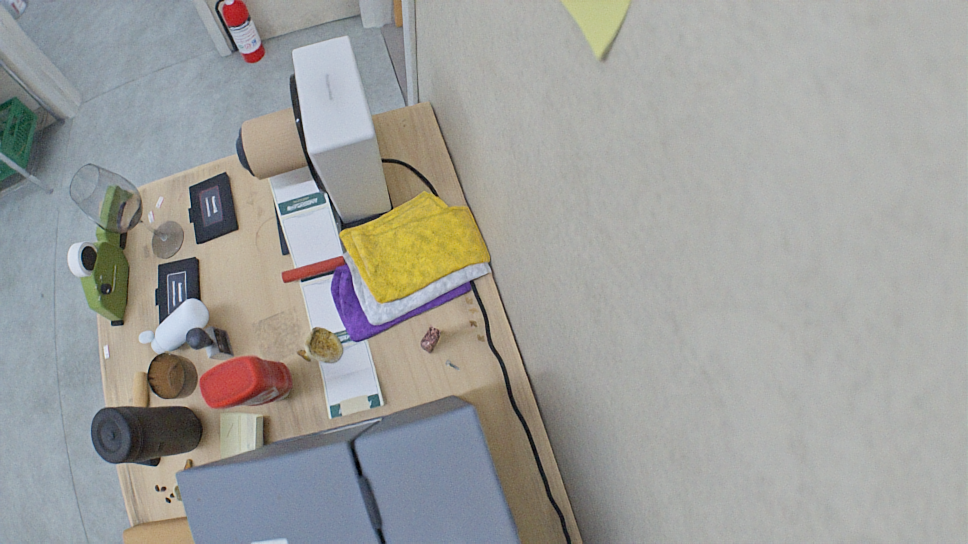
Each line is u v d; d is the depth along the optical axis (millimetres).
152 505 472
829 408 111
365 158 501
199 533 243
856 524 89
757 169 137
